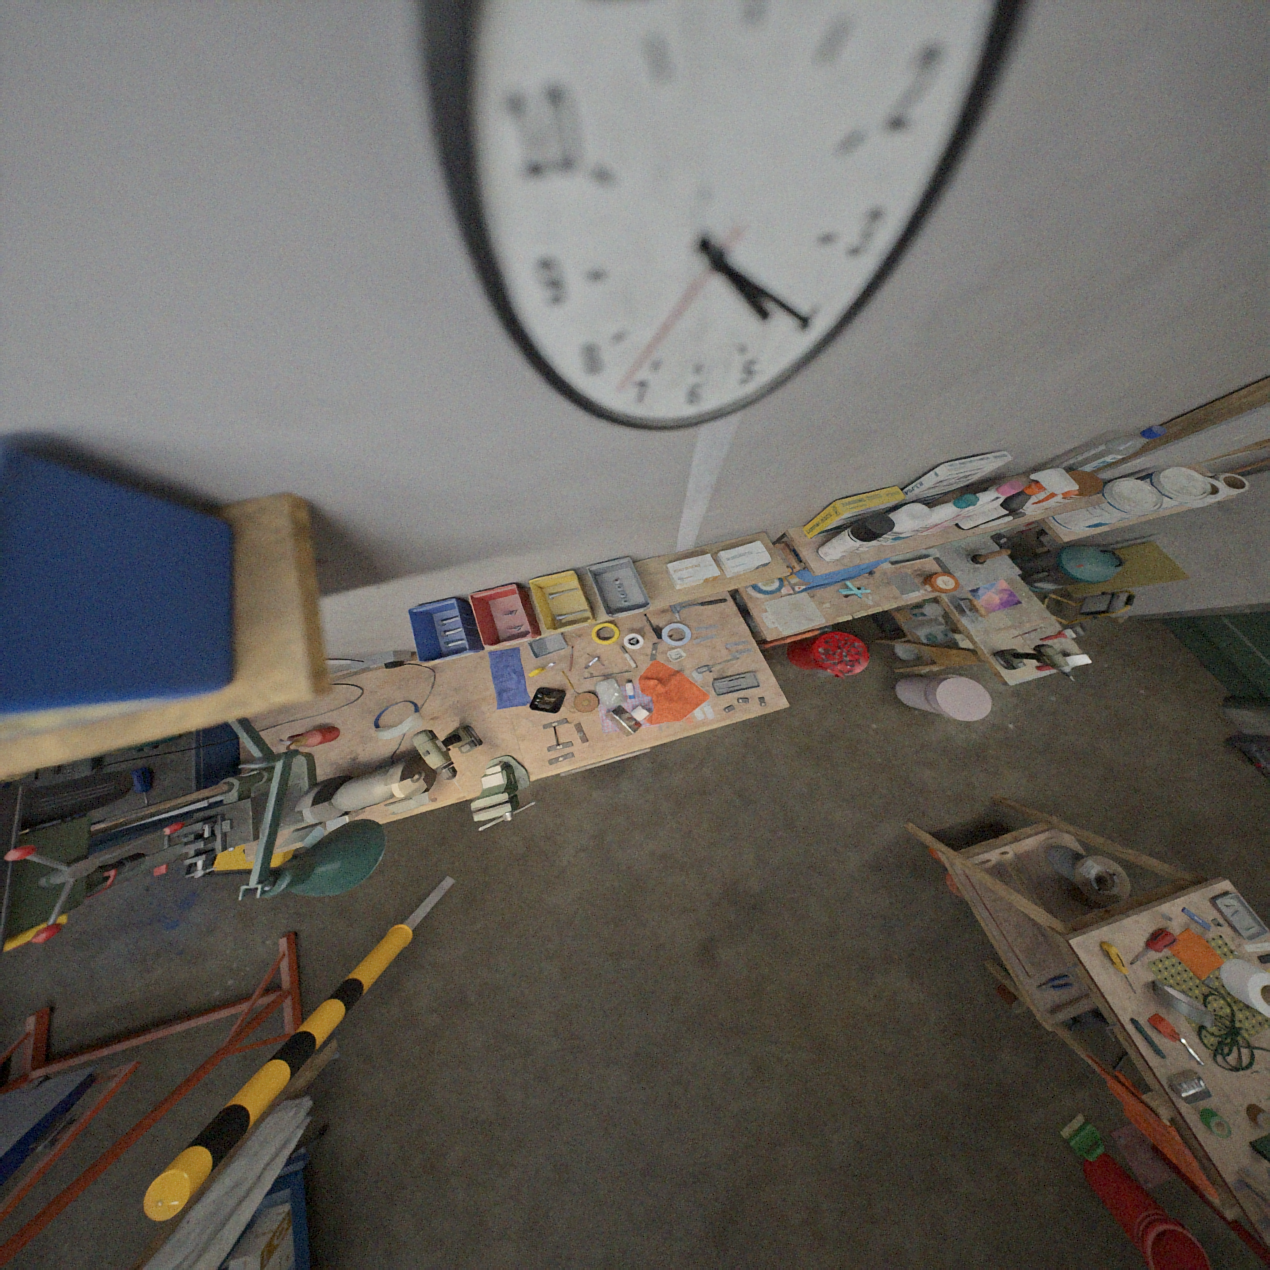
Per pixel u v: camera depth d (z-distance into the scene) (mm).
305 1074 1443
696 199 157
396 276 171
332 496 315
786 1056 1579
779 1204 1432
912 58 131
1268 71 180
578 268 171
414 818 1874
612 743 1198
